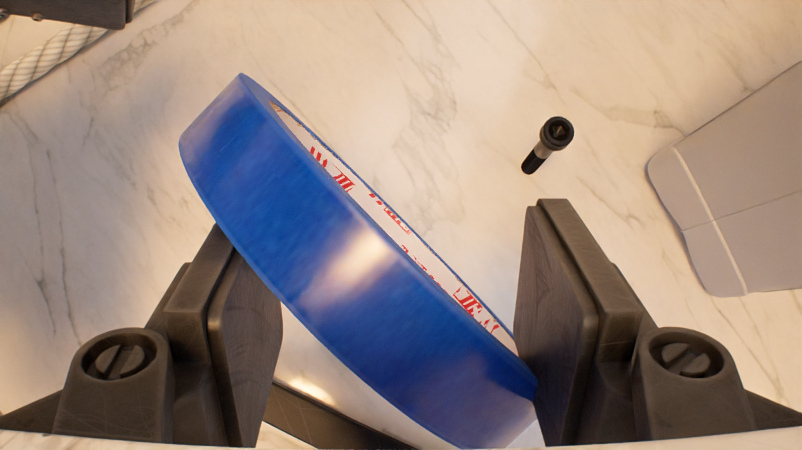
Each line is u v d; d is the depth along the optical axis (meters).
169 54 0.232
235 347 0.081
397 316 0.085
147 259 0.219
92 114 0.229
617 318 0.073
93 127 0.228
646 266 0.217
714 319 0.213
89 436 0.055
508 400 0.096
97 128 0.228
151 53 0.233
